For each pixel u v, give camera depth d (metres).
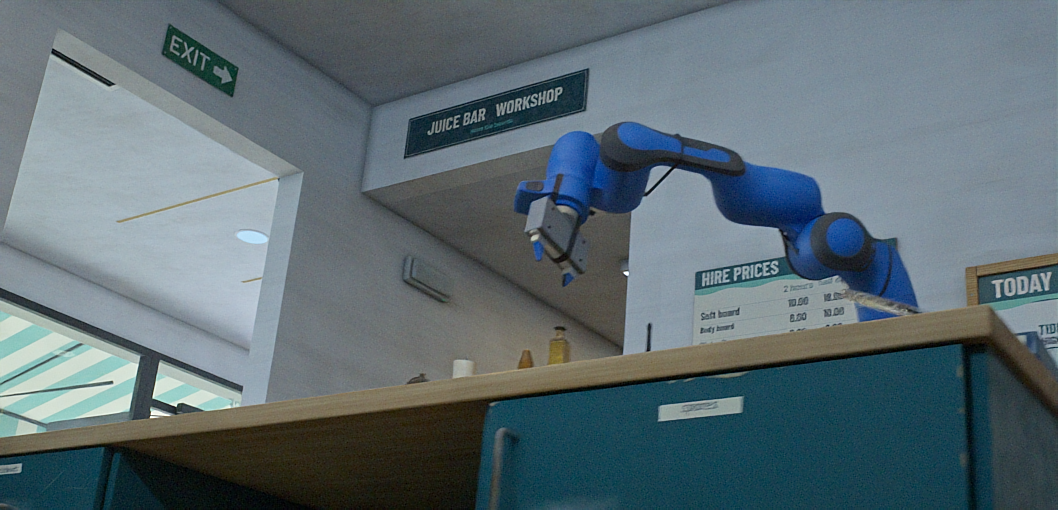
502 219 5.007
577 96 4.411
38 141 5.555
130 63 4.069
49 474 2.063
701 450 1.389
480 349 5.343
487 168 4.613
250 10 4.463
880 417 1.283
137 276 7.000
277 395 4.362
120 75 4.104
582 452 1.478
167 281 7.031
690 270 3.879
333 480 2.094
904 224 3.520
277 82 4.611
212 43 4.378
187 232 6.363
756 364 1.388
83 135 5.466
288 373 4.422
